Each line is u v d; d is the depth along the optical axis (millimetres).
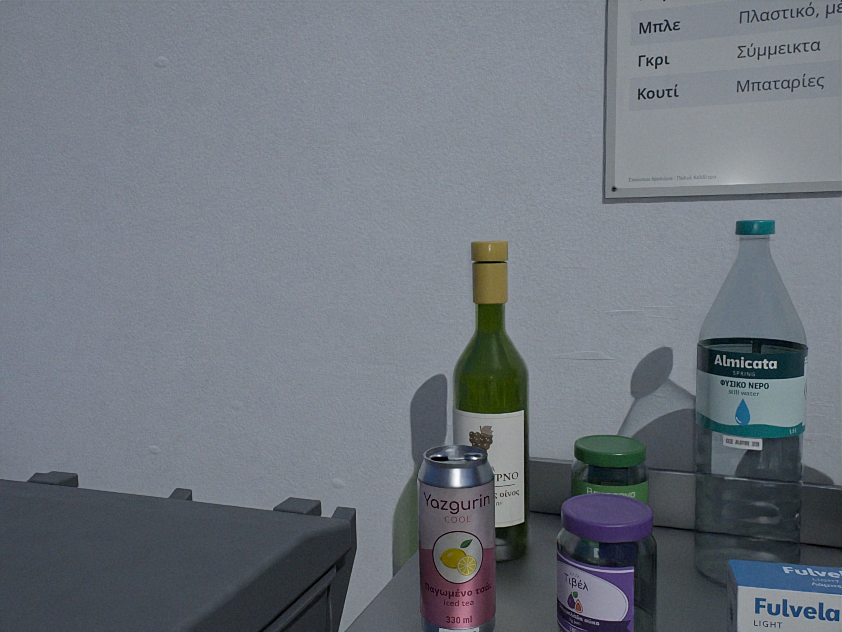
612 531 558
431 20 867
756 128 767
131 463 1084
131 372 1066
